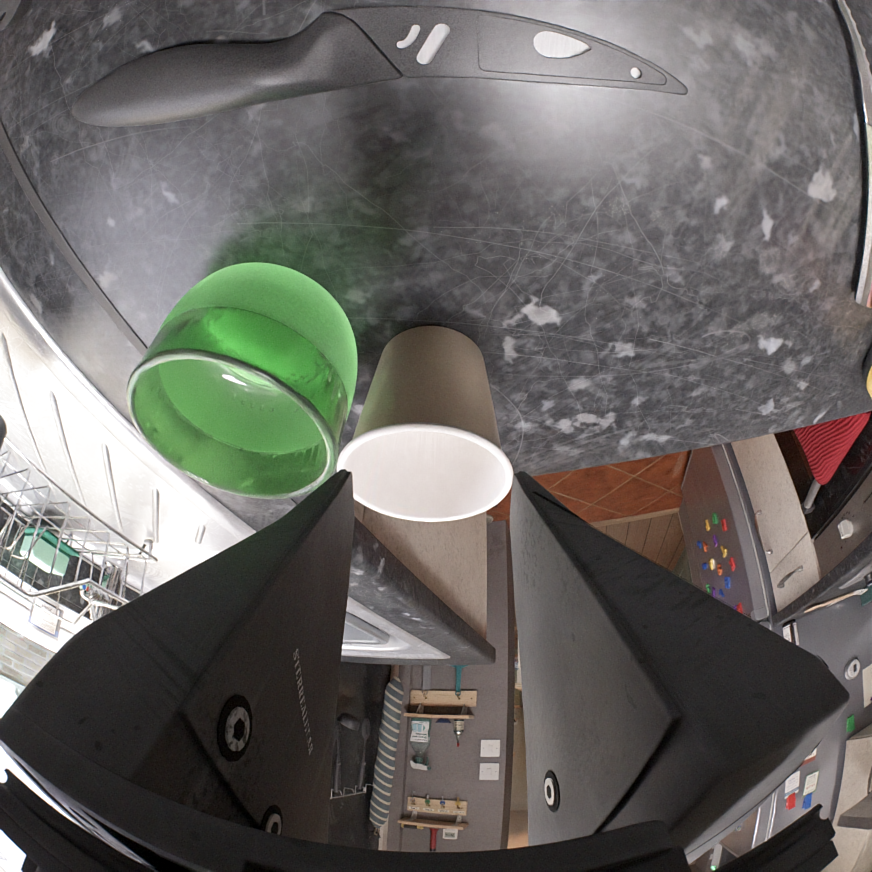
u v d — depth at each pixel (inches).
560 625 2.28
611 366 7.15
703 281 5.51
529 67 3.27
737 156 3.75
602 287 5.91
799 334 5.87
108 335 6.88
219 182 4.71
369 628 26.71
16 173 3.46
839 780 15.96
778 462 36.76
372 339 7.02
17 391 8.76
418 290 6.23
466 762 60.05
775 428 8.05
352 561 14.95
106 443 10.71
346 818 45.25
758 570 40.94
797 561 31.95
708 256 5.15
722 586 50.53
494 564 83.23
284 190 4.92
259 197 4.97
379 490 6.86
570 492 78.96
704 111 3.39
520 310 6.40
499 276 5.95
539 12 2.83
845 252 4.20
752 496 44.87
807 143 3.06
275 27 2.98
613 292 5.95
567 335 6.71
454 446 7.50
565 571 2.27
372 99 3.93
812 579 28.22
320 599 2.67
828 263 4.52
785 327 5.83
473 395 5.90
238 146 4.31
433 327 6.71
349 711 56.12
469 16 2.79
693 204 4.55
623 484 76.24
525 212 5.10
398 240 5.57
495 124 4.15
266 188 4.87
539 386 7.67
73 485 13.52
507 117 4.06
